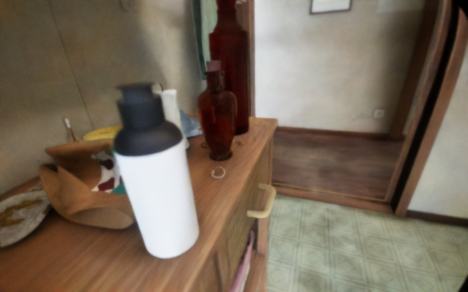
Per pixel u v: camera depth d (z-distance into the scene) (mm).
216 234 224
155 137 153
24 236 226
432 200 1144
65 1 369
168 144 158
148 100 148
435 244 1059
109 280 183
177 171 170
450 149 1013
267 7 2057
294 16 2010
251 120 541
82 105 419
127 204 236
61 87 380
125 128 156
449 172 1056
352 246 1088
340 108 2213
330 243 1113
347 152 1978
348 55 1989
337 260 1025
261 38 2196
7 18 297
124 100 152
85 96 422
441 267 948
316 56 2088
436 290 859
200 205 265
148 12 551
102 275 188
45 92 357
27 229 230
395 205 1254
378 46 1880
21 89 326
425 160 1069
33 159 352
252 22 1127
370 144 2092
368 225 1202
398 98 1992
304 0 1929
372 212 1288
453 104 935
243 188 299
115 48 473
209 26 675
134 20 513
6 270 195
